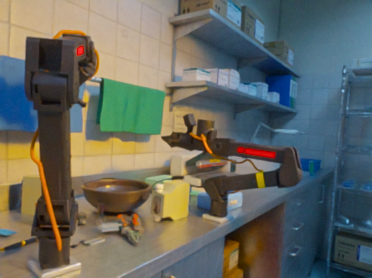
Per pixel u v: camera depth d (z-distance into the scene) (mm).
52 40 537
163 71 1636
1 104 884
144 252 717
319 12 2866
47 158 570
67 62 534
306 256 2218
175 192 963
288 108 2694
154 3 1534
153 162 1626
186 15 1560
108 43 1311
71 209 620
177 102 1762
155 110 1458
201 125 1022
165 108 1674
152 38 1543
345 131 2713
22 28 1011
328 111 2833
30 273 588
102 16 1276
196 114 1942
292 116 3031
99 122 1232
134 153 1501
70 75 536
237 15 1772
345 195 2760
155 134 1476
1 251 679
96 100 1283
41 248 588
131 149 1479
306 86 2946
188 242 798
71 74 536
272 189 1633
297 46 2991
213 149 994
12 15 980
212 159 1659
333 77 2803
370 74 2503
